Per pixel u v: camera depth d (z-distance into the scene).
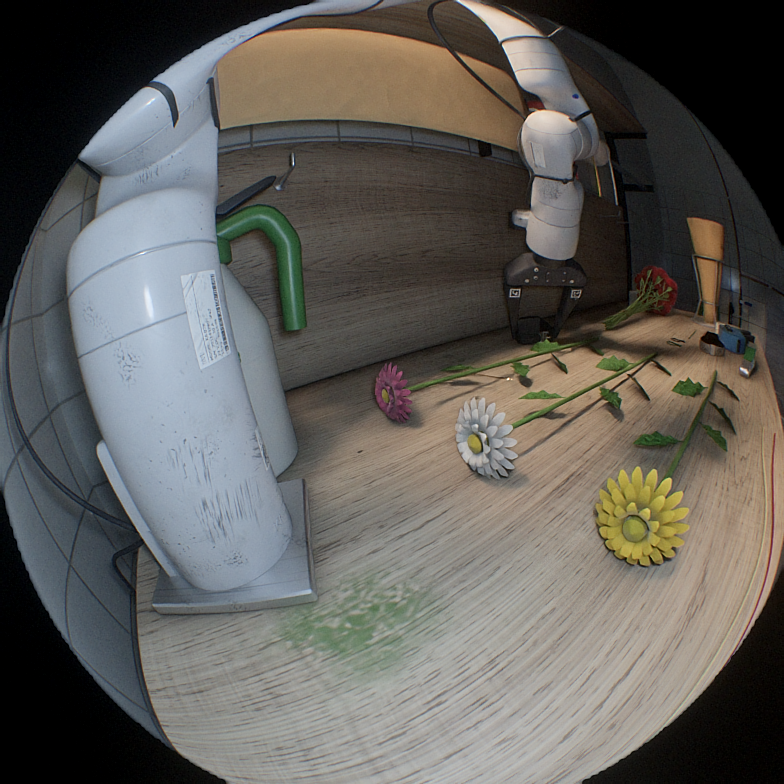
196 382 0.122
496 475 0.230
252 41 0.127
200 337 0.121
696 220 0.533
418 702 0.100
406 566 0.176
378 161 0.424
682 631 0.088
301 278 0.275
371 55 0.208
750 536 0.110
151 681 0.085
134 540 0.412
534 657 0.111
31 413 0.192
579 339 0.561
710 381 0.332
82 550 0.241
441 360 0.516
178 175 0.114
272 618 0.145
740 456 0.184
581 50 0.606
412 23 0.274
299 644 0.131
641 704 0.063
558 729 0.072
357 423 0.351
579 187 0.296
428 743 0.080
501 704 0.093
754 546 0.100
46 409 0.241
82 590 0.192
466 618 0.140
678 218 1.213
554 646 0.114
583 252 0.783
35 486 0.169
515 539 0.183
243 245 0.369
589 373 0.405
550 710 0.083
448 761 0.069
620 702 0.071
